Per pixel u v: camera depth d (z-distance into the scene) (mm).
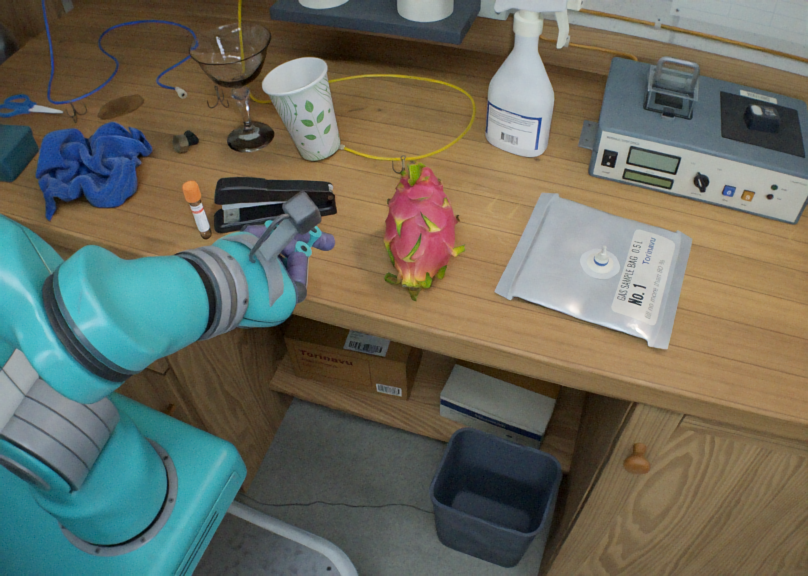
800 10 782
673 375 614
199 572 1088
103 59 1016
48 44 1067
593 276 688
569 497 1129
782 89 863
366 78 945
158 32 1066
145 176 812
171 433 727
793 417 579
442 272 664
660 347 628
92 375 331
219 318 406
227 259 418
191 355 1086
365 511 1418
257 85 941
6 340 332
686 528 861
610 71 819
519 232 738
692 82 731
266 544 1126
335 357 1343
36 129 893
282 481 1464
